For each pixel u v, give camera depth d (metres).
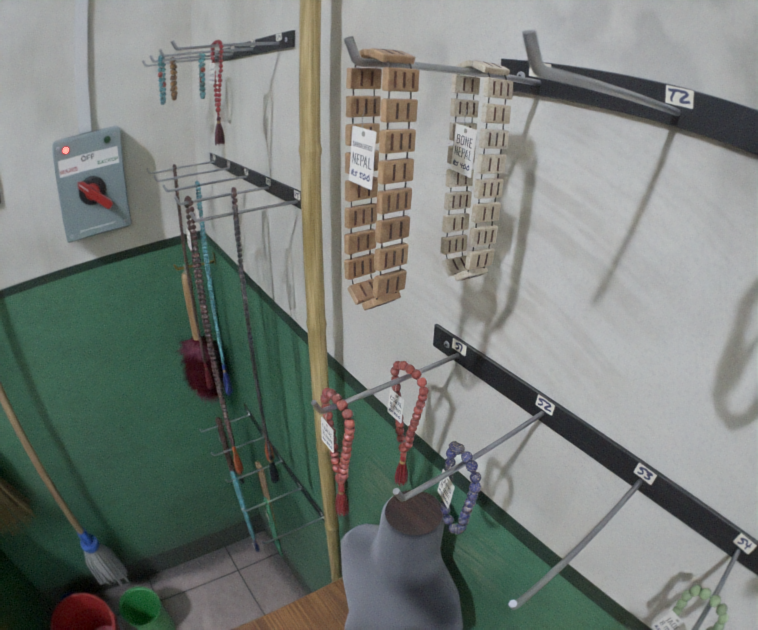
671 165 0.196
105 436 1.070
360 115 0.200
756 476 0.184
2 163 0.667
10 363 0.832
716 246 0.187
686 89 0.170
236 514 1.488
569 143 0.246
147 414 1.131
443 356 0.409
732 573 0.197
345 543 0.517
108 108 0.773
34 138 0.695
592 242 0.254
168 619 1.134
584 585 0.321
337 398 0.317
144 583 1.319
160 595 1.290
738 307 0.183
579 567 0.323
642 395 0.249
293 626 0.555
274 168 0.599
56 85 0.676
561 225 0.270
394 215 0.411
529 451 0.346
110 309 0.963
